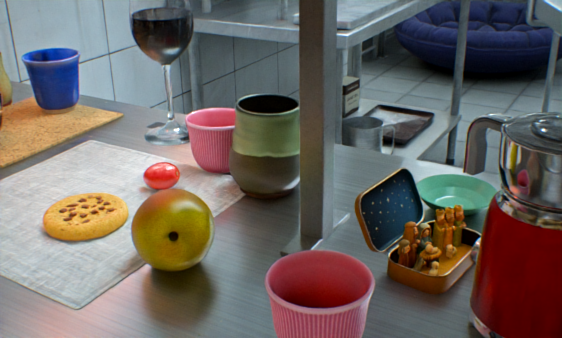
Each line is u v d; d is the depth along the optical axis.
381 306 0.546
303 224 0.641
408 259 0.586
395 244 0.600
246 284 0.579
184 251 0.565
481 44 3.992
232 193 0.742
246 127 0.695
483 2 4.936
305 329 0.450
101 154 0.854
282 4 1.881
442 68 4.533
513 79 4.266
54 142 0.887
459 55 2.847
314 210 0.628
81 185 0.768
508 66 4.075
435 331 0.515
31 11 1.584
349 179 0.772
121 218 0.670
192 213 0.568
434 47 4.151
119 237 0.656
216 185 0.761
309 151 0.606
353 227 0.668
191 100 2.193
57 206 0.688
